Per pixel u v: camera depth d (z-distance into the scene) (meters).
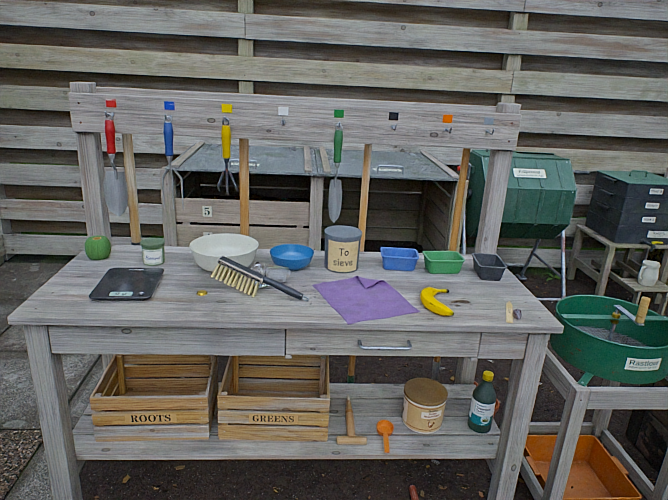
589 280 4.055
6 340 2.808
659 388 1.606
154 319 1.365
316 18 3.391
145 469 2.001
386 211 3.709
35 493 1.866
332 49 3.572
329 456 1.669
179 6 3.424
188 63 3.438
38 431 2.165
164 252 1.723
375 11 3.506
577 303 1.927
